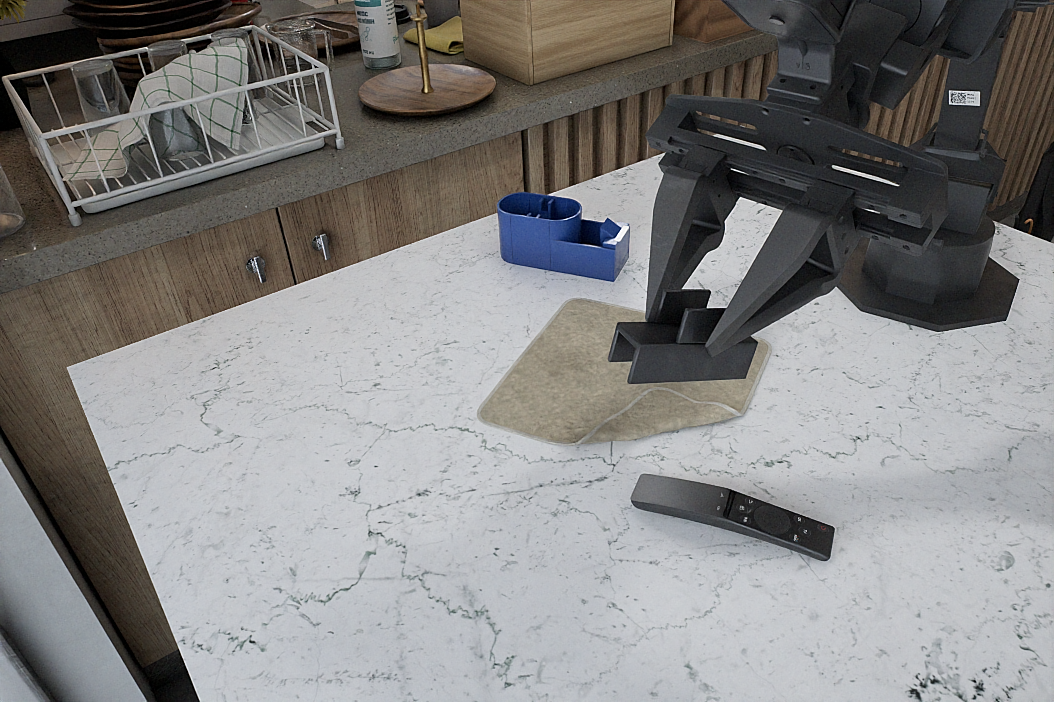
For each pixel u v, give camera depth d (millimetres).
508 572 664
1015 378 832
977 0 450
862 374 848
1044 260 1010
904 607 622
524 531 698
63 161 1145
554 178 1418
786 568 656
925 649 593
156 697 1457
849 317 931
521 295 998
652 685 580
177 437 815
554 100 1282
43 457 1106
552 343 911
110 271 1041
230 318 984
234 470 773
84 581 1225
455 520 711
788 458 755
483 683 586
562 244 1009
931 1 406
